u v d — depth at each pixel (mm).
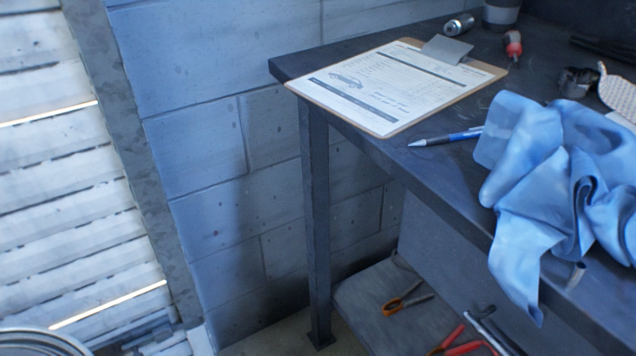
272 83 918
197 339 1109
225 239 1092
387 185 1309
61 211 764
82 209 782
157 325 1003
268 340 1353
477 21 939
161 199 799
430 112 636
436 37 806
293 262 1280
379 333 1139
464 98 672
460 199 489
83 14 582
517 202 442
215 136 918
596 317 367
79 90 682
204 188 975
